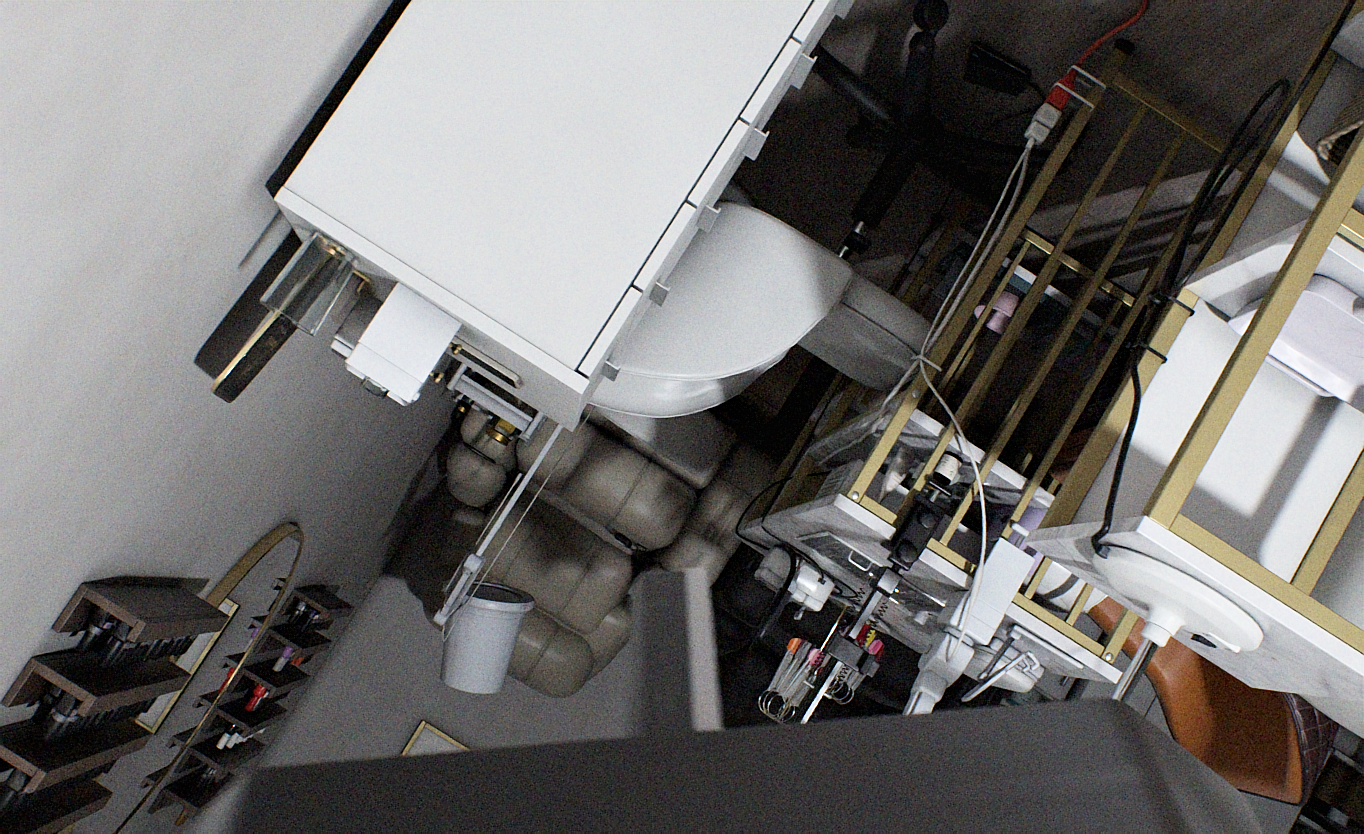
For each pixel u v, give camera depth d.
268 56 1.539
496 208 1.748
